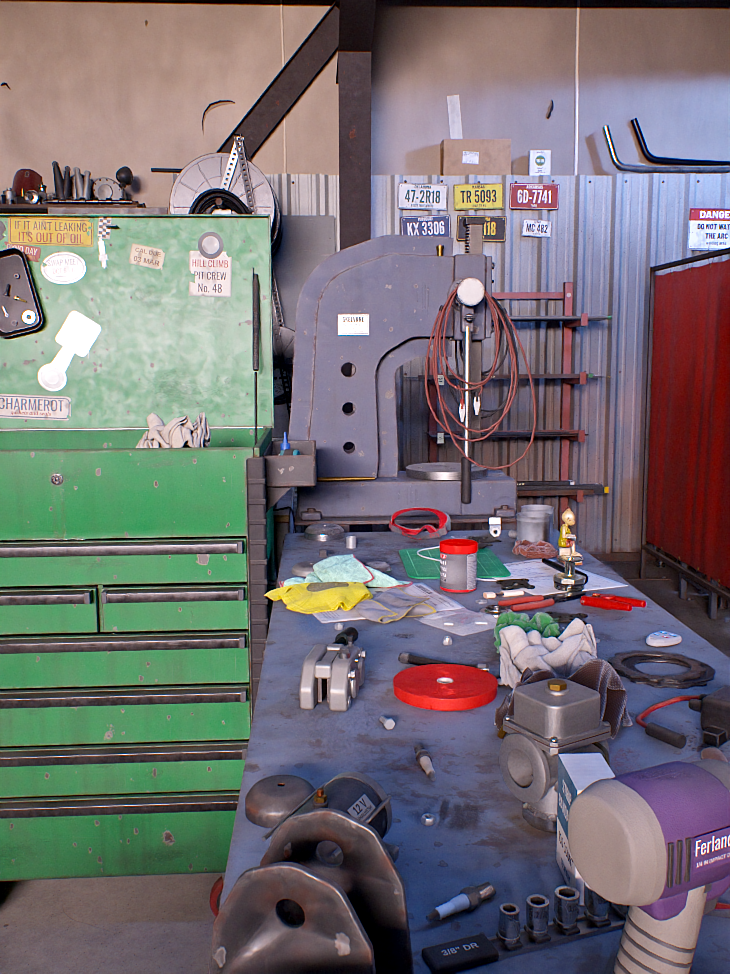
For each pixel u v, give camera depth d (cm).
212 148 599.1
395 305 270.0
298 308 272.8
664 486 541.6
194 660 216.5
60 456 208.6
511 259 602.2
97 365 265.0
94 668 215.6
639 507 628.0
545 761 93.5
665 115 609.5
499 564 214.8
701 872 51.8
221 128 597.5
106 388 265.5
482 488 270.8
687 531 507.6
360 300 269.3
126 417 266.3
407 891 86.2
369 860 69.3
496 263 603.1
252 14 590.1
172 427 214.0
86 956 222.1
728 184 601.1
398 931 69.4
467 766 111.9
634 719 125.8
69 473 209.2
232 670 217.3
